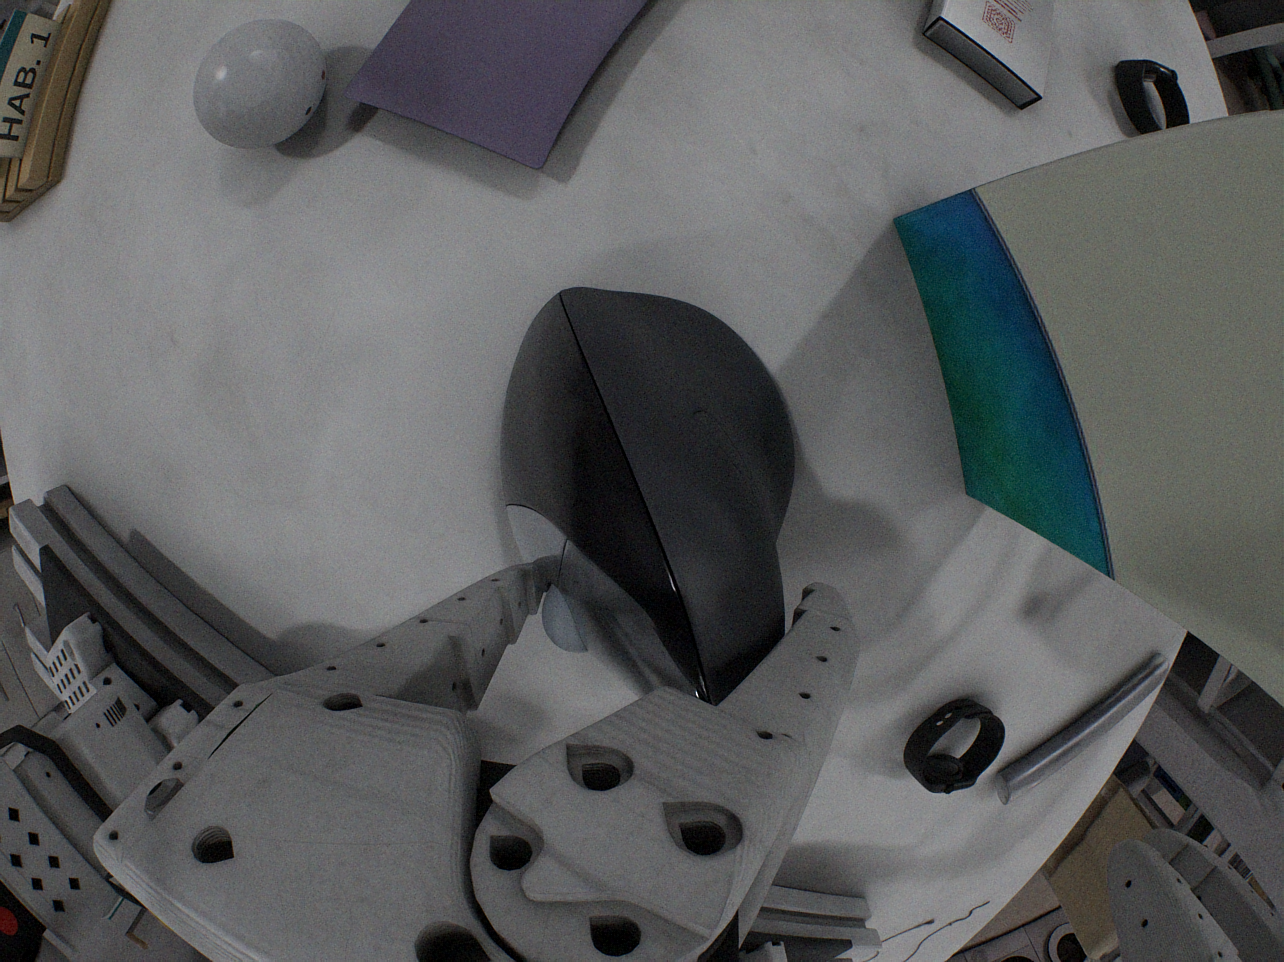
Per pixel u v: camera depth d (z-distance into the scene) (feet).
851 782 0.606
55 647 0.350
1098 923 1.924
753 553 0.268
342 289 0.432
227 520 0.508
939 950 0.899
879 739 0.581
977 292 0.330
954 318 0.380
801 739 0.172
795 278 0.424
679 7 0.344
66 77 0.266
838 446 0.468
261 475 0.490
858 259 0.415
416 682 0.217
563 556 0.314
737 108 0.377
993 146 0.365
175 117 0.357
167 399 0.465
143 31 0.297
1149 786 4.730
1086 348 0.232
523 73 0.322
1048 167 0.192
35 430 0.478
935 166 0.380
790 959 0.552
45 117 0.268
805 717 0.185
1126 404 0.210
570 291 0.422
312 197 0.403
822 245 0.413
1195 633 0.170
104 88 0.319
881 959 0.871
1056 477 0.311
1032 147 0.358
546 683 0.554
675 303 0.428
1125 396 0.209
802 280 0.424
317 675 0.205
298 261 0.423
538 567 0.361
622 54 0.363
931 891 0.742
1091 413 0.248
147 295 0.426
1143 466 0.208
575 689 0.556
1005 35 0.282
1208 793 1.438
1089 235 0.188
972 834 0.675
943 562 0.502
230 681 0.518
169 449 0.483
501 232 0.418
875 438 0.464
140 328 0.438
